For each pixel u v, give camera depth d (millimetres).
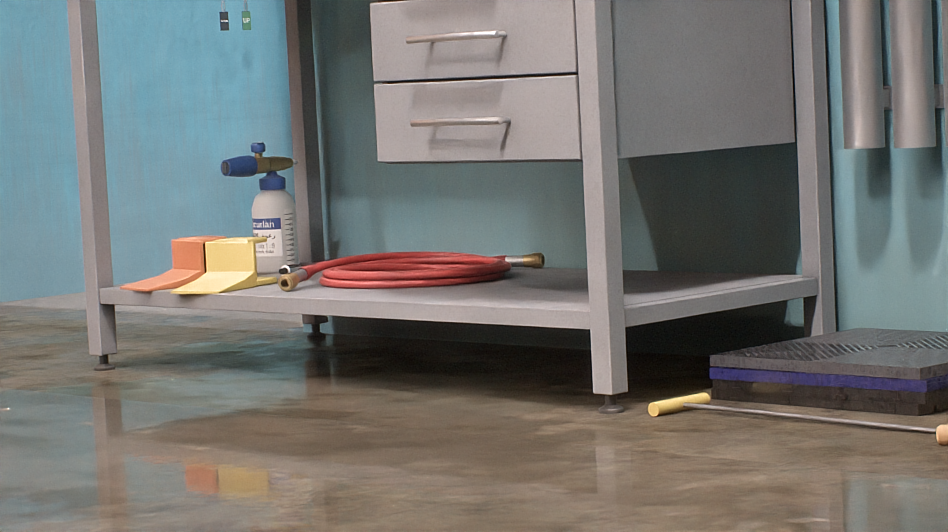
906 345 3843
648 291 4029
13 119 6323
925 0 3926
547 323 3828
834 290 4204
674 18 3894
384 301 4088
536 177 4673
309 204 5023
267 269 4791
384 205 4979
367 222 5019
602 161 3714
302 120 5008
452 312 3975
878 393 3620
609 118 3724
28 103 6355
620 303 3751
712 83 3967
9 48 6309
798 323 4265
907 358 3688
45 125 6395
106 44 6532
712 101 3968
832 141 4179
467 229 4817
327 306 4188
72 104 6456
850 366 3655
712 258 4387
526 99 3808
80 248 6485
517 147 3831
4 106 6302
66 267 6453
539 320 3839
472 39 3822
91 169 4623
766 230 4296
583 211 4596
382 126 4043
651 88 3857
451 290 4228
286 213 4788
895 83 3950
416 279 4319
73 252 6469
